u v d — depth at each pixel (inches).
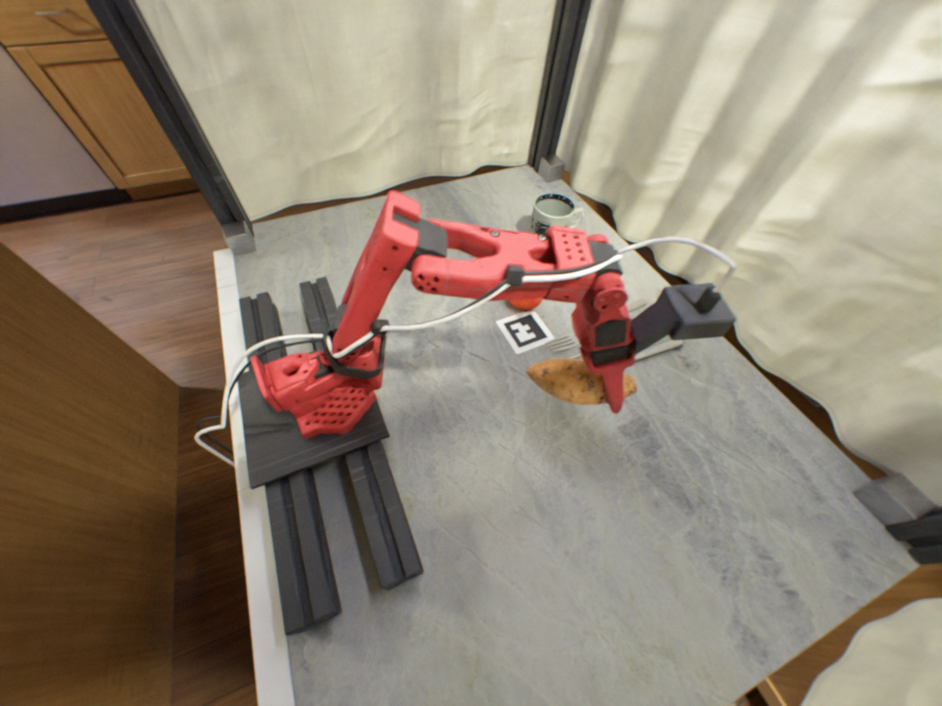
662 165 22.45
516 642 13.66
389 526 14.52
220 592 41.64
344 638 13.59
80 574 31.42
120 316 63.11
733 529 16.06
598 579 14.86
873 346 16.69
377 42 22.32
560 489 16.79
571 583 14.76
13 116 63.13
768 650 13.76
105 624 32.26
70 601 29.91
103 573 33.58
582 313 13.89
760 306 20.57
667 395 19.70
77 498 33.34
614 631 13.93
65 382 35.95
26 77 60.34
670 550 15.53
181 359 58.65
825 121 15.44
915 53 12.96
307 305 20.42
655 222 25.05
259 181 25.44
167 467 47.14
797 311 18.50
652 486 16.99
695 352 21.34
